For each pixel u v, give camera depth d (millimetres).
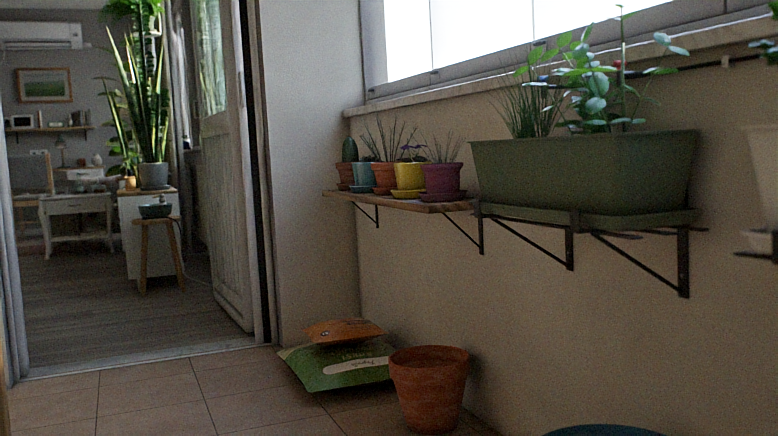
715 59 1157
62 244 7070
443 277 2223
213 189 3701
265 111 2869
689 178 1231
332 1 2901
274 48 2834
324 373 2291
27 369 2747
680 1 1321
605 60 1365
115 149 4715
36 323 3651
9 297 2633
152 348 3042
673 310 1295
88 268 5452
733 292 1163
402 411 2162
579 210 1162
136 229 4344
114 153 5367
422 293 2393
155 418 2219
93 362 2847
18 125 8075
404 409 1998
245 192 2909
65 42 8153
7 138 8152
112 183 6674
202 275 4838
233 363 2757
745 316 1145
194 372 2670
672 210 1161
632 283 1394
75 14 8304
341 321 2492
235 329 3292
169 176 5904
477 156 1528
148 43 4432
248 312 3144
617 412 1472
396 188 2254
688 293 1253
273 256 2974
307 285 2951
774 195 852
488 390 2005
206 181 3865
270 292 2971
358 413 2166
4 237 2627
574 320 1587
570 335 1606
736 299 1159
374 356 2394
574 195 1229
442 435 1968
